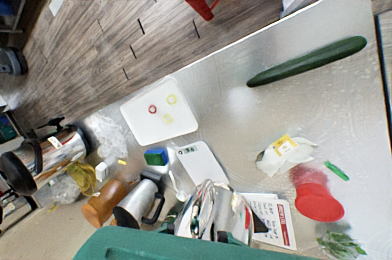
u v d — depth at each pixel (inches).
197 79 20.04
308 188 16.48
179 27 47.06
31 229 70.80
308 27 13.45
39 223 73.33
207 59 18.52
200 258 4.73
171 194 31.84
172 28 48.19
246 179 22.01
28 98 125.04
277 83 16.03
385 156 14.11
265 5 35.85
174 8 45.73
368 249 17.68
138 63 59.42
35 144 31.07
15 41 100.28
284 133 17.45
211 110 20.69
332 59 12.53
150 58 56.02
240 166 21.70
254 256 4.88
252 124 18.78
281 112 16.83
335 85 13.98
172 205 33.10
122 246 5.22
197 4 31.89
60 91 96.07
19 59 99.19
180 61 50.93
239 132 19.95
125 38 58.06
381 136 13.76
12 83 129.81
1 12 75.03
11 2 74.91
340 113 14.52
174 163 27.98
